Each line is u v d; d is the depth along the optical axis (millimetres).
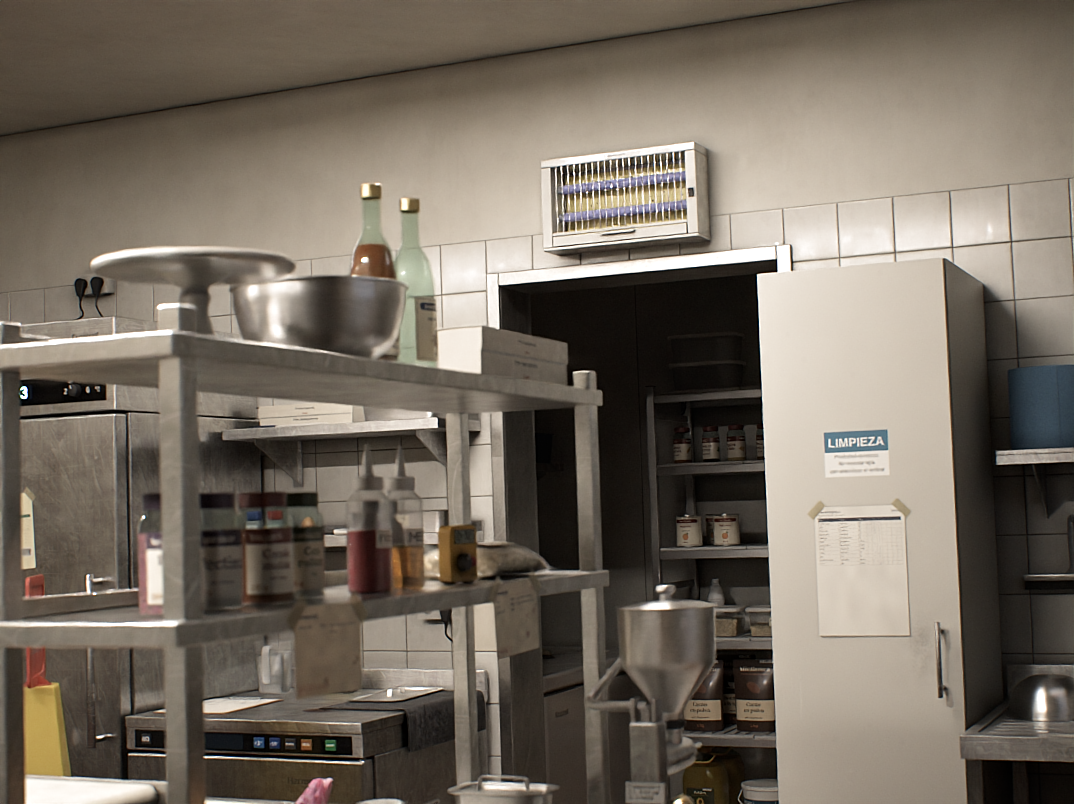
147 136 5380
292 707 4486
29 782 2432
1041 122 4215
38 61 4745
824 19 4464
